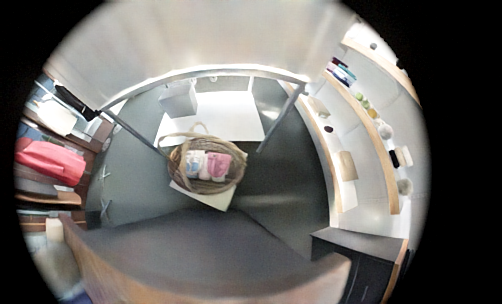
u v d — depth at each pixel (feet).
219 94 3.575
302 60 0.527
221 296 0.193
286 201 2.983
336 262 0.186
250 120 3.066
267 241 0.723
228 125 3.012
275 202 2.996
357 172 1.648
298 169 3.294
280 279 0.233
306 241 2.496
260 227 1.130
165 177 3.353
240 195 3.110
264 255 0.520
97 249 0.225
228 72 0.927
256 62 0.734
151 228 0.956
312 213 2.782
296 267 0.327
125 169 3.526
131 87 0.829
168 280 0.238
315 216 2.737
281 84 5.092
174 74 0.856
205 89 4.897
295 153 3.492
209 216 1.972
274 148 3.567
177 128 3.065
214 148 1.965
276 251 0.539
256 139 2.834
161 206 3.053
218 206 1.738
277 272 0.334
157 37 0.357
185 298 0.174
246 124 3.013
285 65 0.696
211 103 3.389
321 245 1.893
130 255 0.379
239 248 0.660
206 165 1.710
